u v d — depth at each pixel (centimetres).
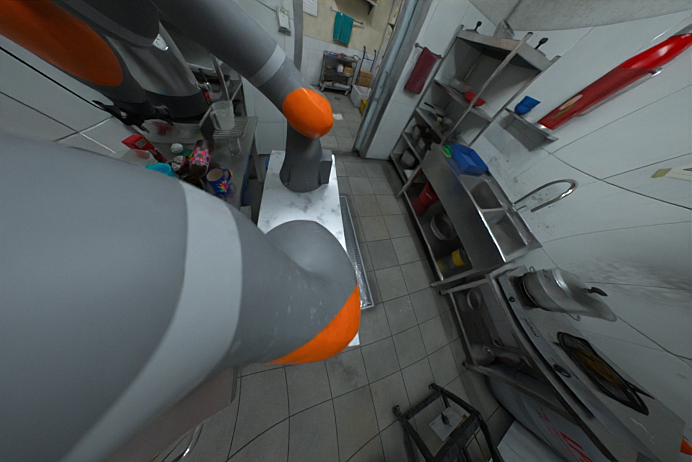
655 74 77.5
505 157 131.1
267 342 10.4
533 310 92.7
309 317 14.0
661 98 80.9
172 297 5.0
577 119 93.8
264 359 11.7
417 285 161.7
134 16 29.5
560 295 80.6
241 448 77.4
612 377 81.5
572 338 89.4
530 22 112.2
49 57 35.9
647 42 84.5
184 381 6.0
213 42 27.0
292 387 93.9
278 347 11.6
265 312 9.9
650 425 76.3
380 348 122.9
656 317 84.0
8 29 33.1
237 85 109.5
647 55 77.6
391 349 124.3
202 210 7.6
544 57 96.6
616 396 77.2
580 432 90.5
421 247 187.7
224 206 10.1
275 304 10.8
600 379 80.5
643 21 86.0
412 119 198.9
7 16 31.8
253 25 29.3
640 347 88.0
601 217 88.8
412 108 184.3
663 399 88.3
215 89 97.9
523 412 104.7
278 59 35.4
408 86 151.4
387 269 162.3
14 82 51.3
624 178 84.3
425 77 142.8
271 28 96.4
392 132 212.7
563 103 90.9
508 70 119.7
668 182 79.0
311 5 231.9
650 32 84.5
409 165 228.7
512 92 118.3
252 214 134.9
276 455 78.8
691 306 79.6
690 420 86.3
